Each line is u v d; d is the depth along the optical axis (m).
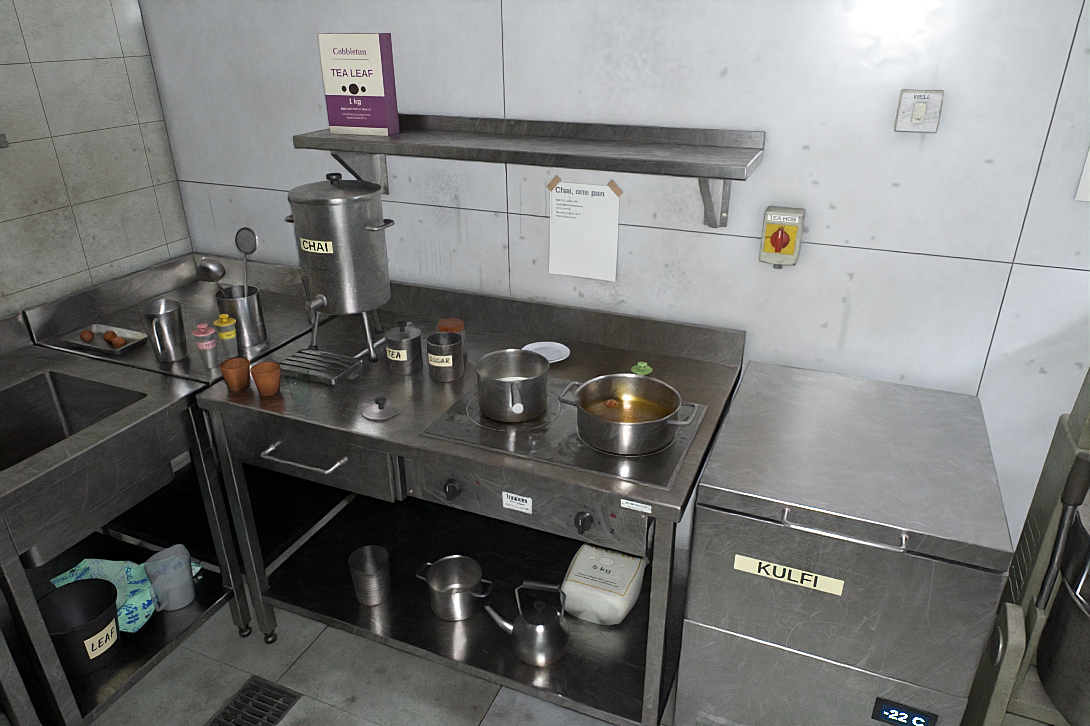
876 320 1.846
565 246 2.093
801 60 1.683
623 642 1.978
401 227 2.287
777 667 1.526
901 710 1.445
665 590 1.555
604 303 2.120
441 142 1.899
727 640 1.549
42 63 2.097
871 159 1.708
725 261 1.935
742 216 1.872
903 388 1.778
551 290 2.171
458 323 2.054
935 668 1.383
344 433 1.720
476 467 1.602
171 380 1.951
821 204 1.788
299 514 2.491
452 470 1.661
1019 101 1.556
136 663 1.923
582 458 1.588
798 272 1.874
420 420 1.752
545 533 2.394
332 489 2.621
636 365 1.997
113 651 1.927
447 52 2.003
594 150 1.779
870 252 1.788
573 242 2.079
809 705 1.533
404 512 2.499
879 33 1.604
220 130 2.411
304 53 2.176
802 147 1.754
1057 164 1.574
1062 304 1.674
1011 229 1.654
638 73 1.832
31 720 1.646
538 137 1.965
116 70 2.303
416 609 2.092
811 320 1.909
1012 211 1.640
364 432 1.703
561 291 2.159
